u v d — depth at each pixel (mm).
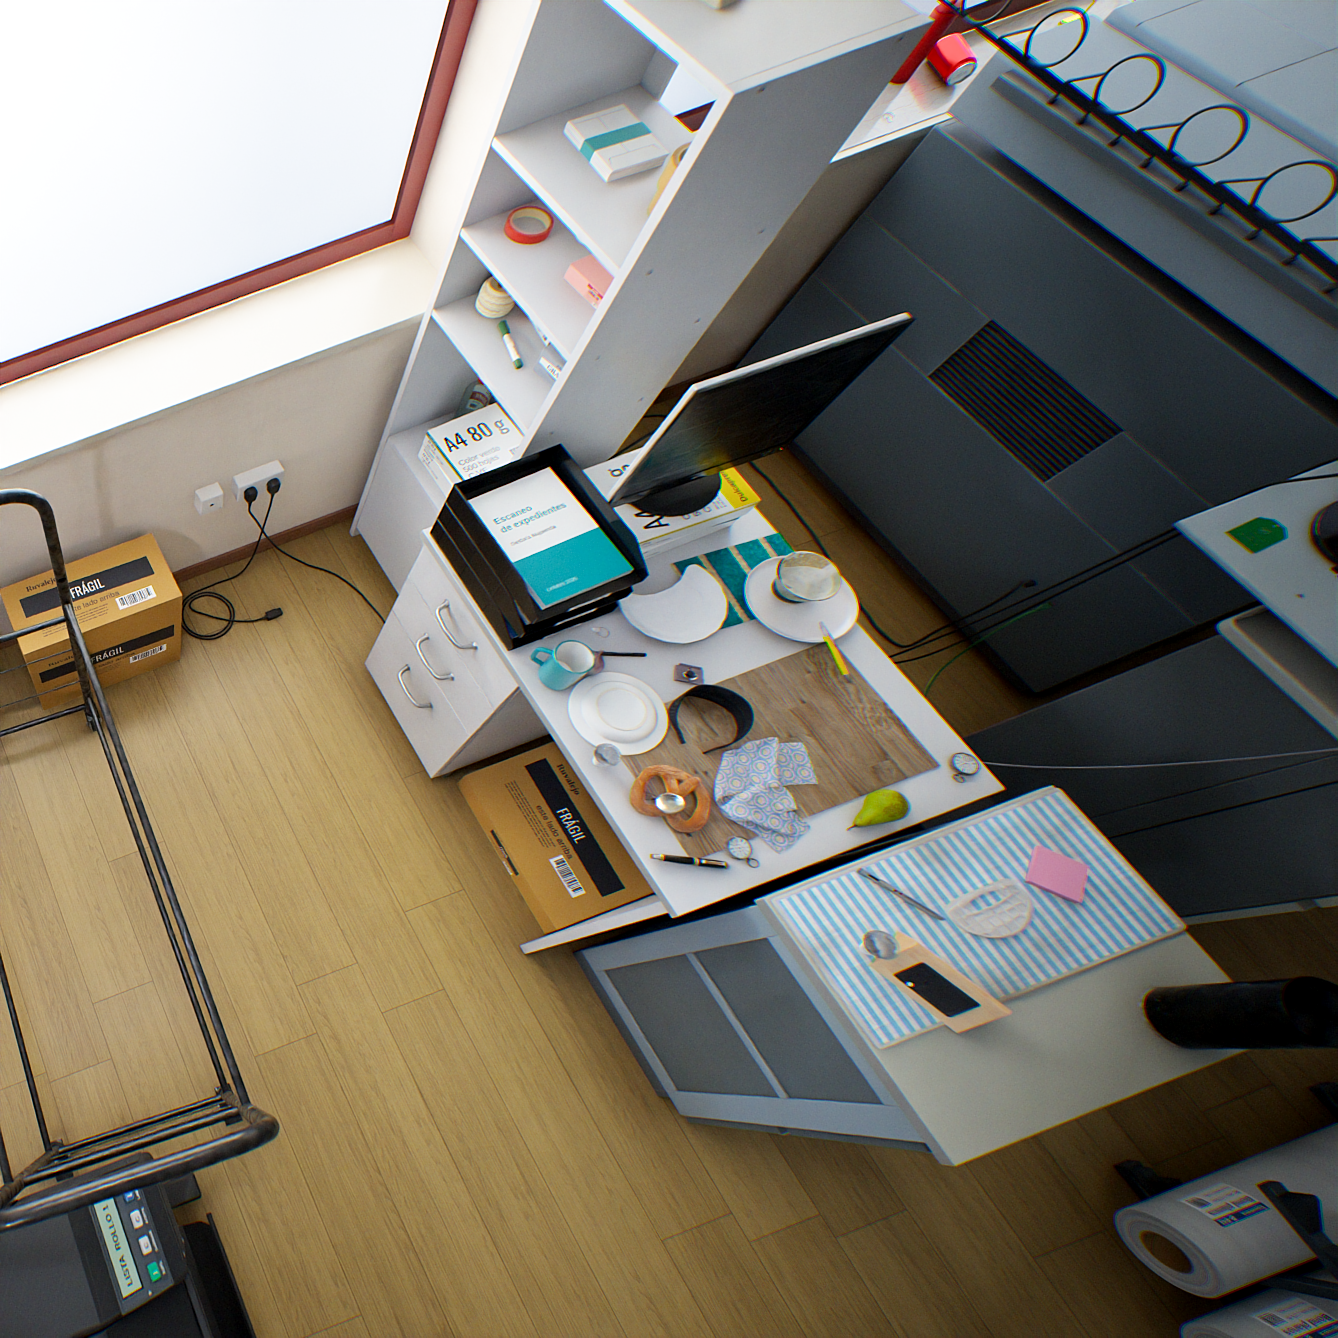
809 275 2627
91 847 2626
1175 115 1819
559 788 2439
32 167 1762
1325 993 1260
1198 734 1697
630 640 1843
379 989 2363
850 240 2401
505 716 2111
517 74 1559
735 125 1256
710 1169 2106
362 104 1892
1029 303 2075
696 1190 2093
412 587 2198
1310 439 1728
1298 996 1291
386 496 2605
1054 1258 1957
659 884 1643
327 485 2746
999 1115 1393
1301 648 1543
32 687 2869
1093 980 1450
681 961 1884
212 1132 2277
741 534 1908
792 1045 1646
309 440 2493
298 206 2075
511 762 2486
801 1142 2104
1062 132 1891
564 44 1538
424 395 2349
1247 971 2126
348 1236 2146
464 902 2425
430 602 2135
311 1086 2290
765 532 1902
